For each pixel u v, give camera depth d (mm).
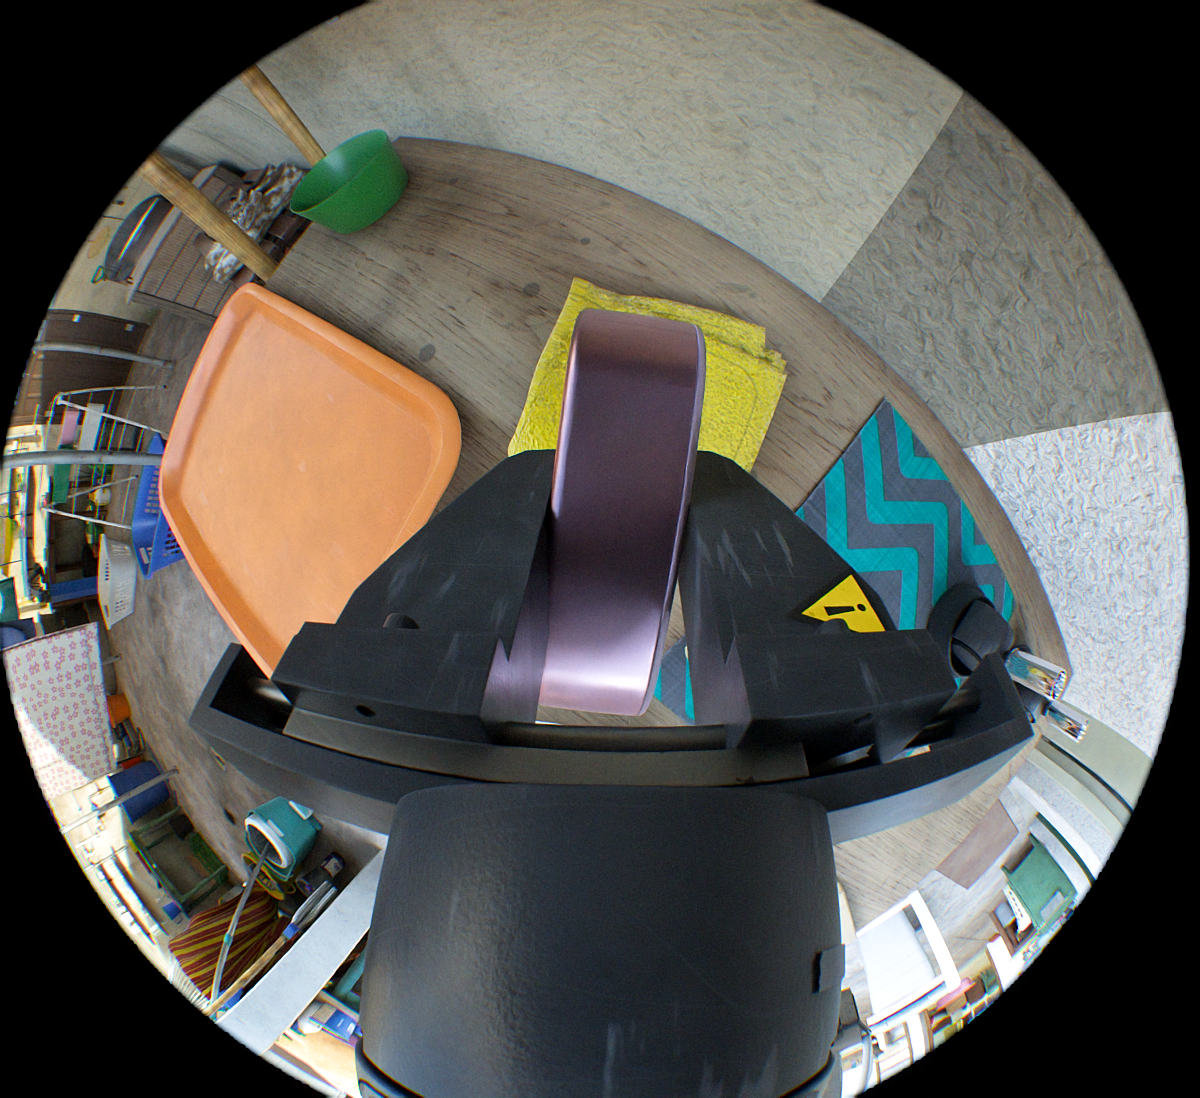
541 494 95
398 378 241
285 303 252
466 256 253
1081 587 146
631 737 55
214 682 52
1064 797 370
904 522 226
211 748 1381
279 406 282
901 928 826
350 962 893
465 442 264
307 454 280
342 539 280
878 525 229
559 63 107
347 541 279
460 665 51
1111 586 102
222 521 303
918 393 217
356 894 955
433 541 83
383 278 263
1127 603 81
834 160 102
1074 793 320
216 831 1541
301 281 276
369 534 276
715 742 53
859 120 65
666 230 233
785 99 79
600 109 148
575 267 244
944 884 917
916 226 103
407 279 261
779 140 111
